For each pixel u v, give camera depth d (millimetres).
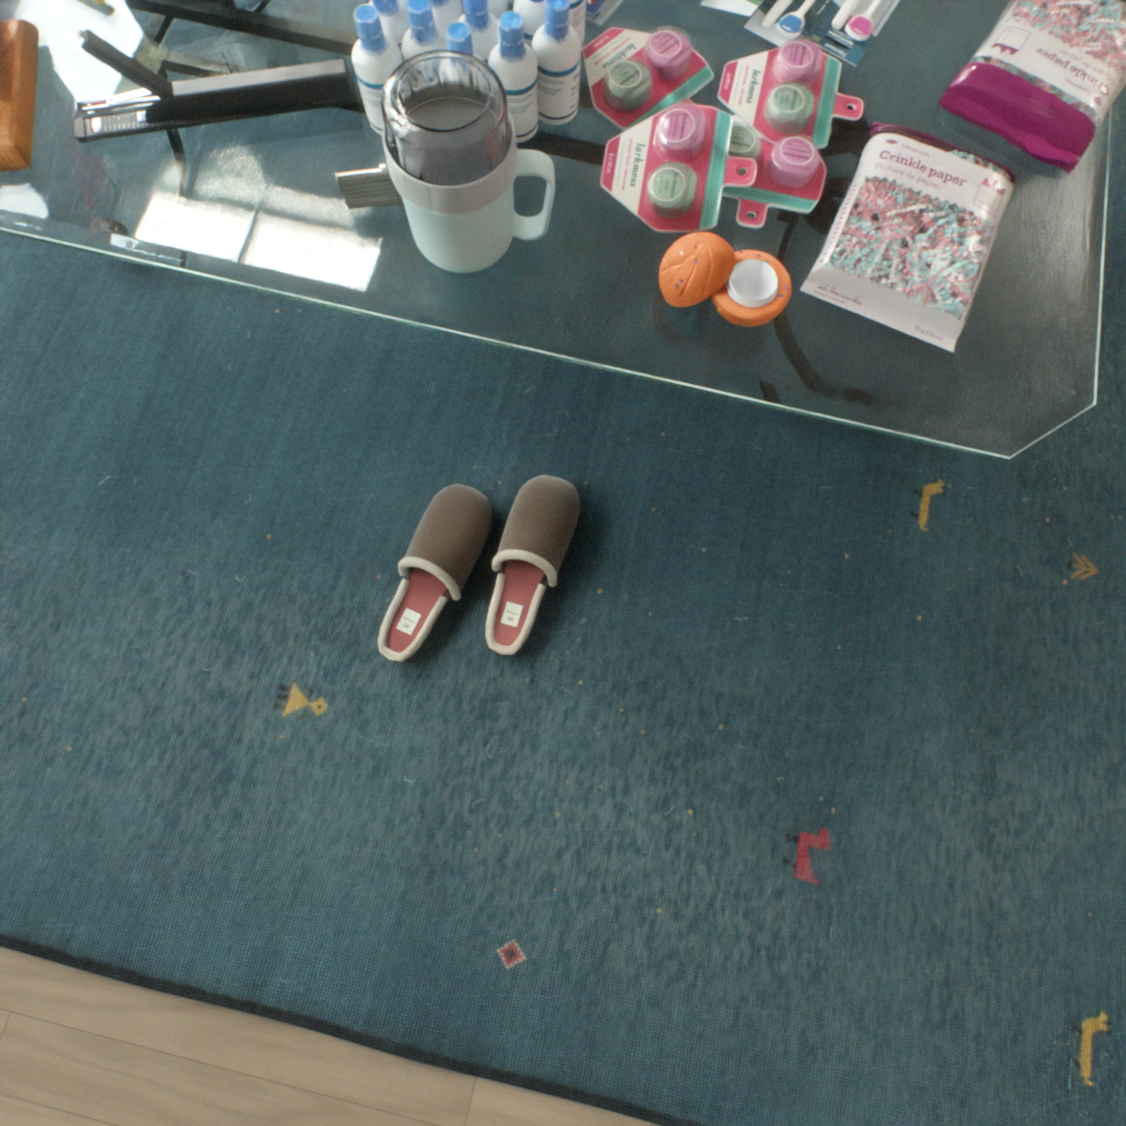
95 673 961
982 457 1075
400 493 1037
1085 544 1043
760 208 668
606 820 931
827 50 717
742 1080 857
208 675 965
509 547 951
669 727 963
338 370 1083
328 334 1098
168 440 1048
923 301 620
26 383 1065
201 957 875
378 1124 846
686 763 952
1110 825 943
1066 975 898
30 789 920
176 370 1076
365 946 882
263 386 1074
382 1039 858
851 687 983
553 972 881
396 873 907
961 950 903
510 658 981
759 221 665
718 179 654
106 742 939
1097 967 900
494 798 935
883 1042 872
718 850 926
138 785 926
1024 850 936
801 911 910
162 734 944
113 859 900
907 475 1065
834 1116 850
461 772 942
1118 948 905
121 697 954
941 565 1031
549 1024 866
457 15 632
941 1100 857
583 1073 854
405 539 1020
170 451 1044
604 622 997
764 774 951
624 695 973
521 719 961
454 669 975
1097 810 948
